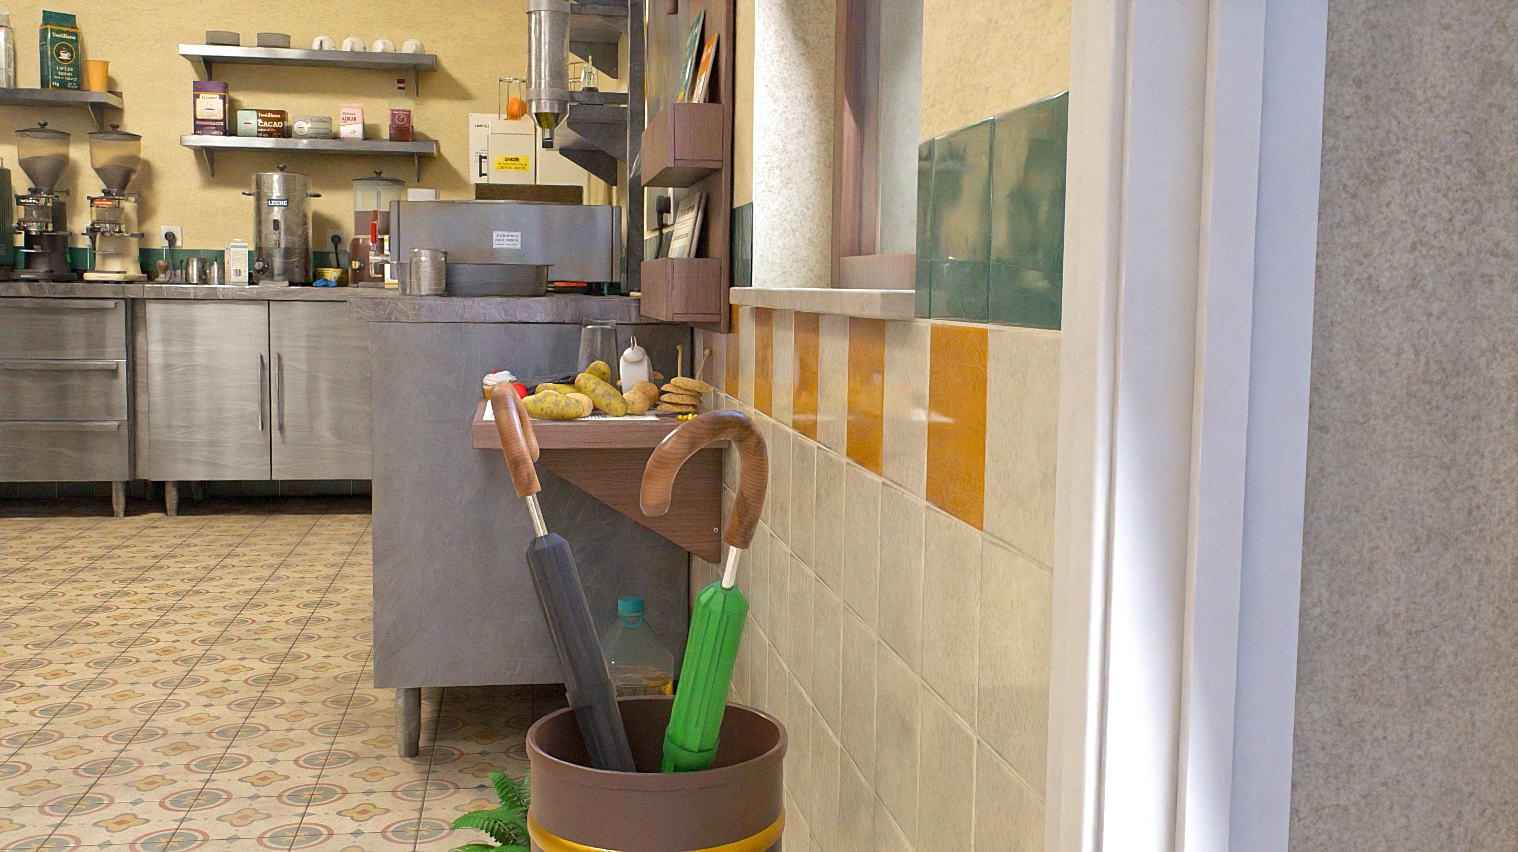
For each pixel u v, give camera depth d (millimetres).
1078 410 837
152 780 2690
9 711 3103
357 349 5646
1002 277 1010
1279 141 815
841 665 1519
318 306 5609
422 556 2772
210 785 2668
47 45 5770
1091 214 821
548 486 2799
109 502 6003
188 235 6105
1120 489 818
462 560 2785
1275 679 844
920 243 1217
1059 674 864
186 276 5896
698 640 1239
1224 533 818
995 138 1025
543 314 2769
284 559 4835
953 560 1124
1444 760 903
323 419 5649
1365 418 874
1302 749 886
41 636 3753
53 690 3265
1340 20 849
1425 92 862
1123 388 813
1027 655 960
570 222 3199
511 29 6245
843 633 1507
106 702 3179
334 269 6045
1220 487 815
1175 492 824
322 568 4694
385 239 5662
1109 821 835
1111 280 813
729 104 2273
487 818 1860
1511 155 874
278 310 5586
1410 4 855
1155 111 802
